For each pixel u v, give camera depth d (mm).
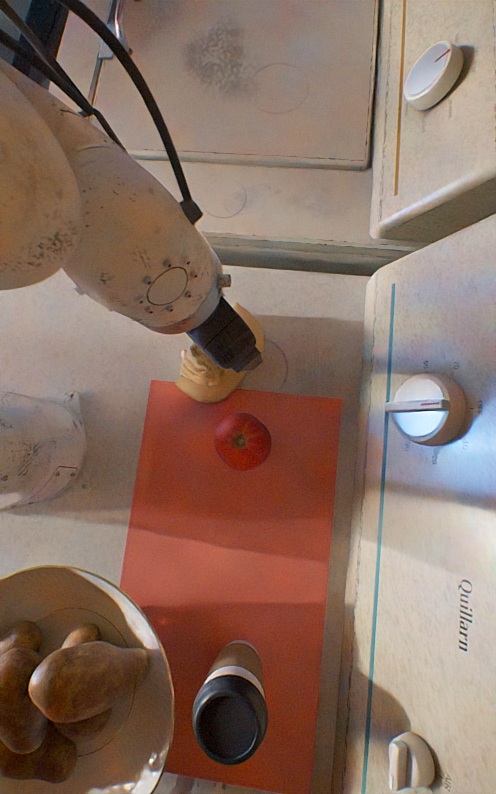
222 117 548
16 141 126
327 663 421
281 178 529
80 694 335
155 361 494
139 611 379
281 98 547
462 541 315
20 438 390
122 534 459
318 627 425
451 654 306
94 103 567
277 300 498
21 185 129
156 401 481
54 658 344
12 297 523
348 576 430
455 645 305
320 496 449
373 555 393
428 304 388
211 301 273
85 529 463
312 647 422
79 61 587
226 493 456
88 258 193
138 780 367
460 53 403
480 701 281
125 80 570
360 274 587
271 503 451
